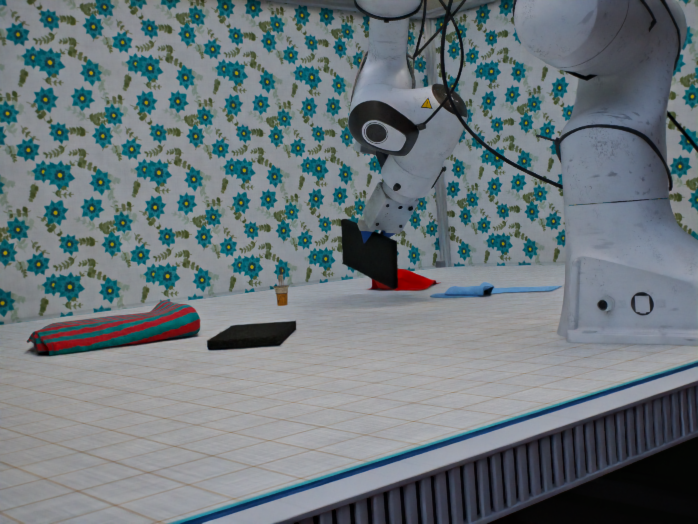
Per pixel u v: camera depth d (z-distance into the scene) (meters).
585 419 0.637
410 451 0.571
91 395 0.861
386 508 0.518
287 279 2.144
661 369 0.777
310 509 0.479
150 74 1.920
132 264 1.886
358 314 1.412
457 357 0.923
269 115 2.118
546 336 1.023
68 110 1.801
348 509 0.496
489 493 0.571
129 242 1.882
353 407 0.715
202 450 0.612
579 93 1.049
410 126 1.439
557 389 0.726
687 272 0.913
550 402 0.680
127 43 1.887
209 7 2.017
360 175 2.299
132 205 1.888
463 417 0.652
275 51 2.133
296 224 2.164
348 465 0.547
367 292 1.820
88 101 1.829
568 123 1.016
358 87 1.490
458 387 0.765
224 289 2.030
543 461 0.609
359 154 2.298
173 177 1.952
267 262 2.108
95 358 1.125
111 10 1.865
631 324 0.946
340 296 1.772
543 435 0.606
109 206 1.855
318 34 2.218
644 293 0.935
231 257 2.044
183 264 1.964
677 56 1.045
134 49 1.897
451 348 0.987
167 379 0.921
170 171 1.947
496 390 0.740
